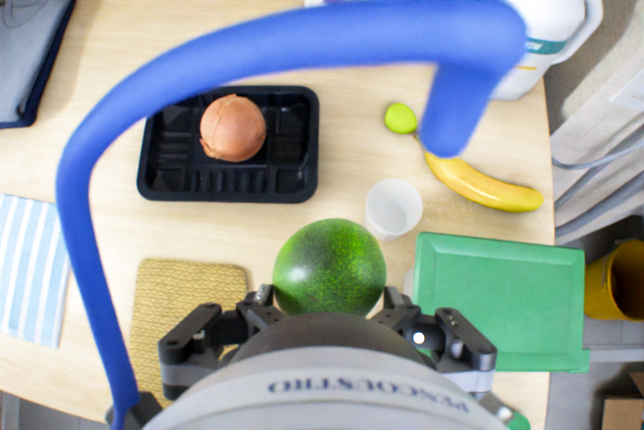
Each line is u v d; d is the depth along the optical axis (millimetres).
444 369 176
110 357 94
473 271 403
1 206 535
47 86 584
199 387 95
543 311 394
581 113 571
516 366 380
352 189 550
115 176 549
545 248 408
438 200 548
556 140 661
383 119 574
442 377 96
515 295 398
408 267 527
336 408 67
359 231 255
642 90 505
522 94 567
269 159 555
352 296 245
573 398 1342
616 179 759
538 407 486
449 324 205
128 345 498
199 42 52
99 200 541
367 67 593
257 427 63
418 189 551
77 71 589
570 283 401
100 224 534
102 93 580
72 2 611
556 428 1316
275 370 88
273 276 272
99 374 488
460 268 404
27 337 493
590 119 580
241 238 533
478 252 406
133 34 605
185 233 533
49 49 582
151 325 501
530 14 402
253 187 547
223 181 545
